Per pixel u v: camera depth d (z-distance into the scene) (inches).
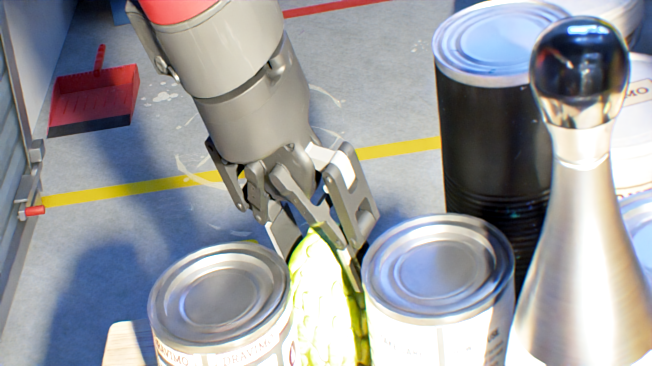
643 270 27.67
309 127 33.61
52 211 123.16
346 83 130.85
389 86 128.48
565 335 27.26
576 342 27.15
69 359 104.19
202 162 124.47
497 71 32.33
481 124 32.83
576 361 27.20
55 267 115.34
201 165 124.06
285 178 34.16
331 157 33.08
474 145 33.22
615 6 96.37
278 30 32.43
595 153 26.28
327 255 35.95
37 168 122.91
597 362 27.06
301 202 34.22
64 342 106.16
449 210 35.22
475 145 33.20
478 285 31.75
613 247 26.90
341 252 34.85
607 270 26.89
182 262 35.01
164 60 33.71
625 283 27.02
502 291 31.14
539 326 27.73
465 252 32.88
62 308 110.07
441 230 33.78
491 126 32.70
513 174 33.06
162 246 114.36
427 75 128.61
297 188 34.22
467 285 31.84
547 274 27.51
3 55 119.14
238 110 32.56
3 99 117.89
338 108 127.16
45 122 138.15
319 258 36.01
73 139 133.76
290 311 33.06
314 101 129.30
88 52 149.88
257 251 34.79
